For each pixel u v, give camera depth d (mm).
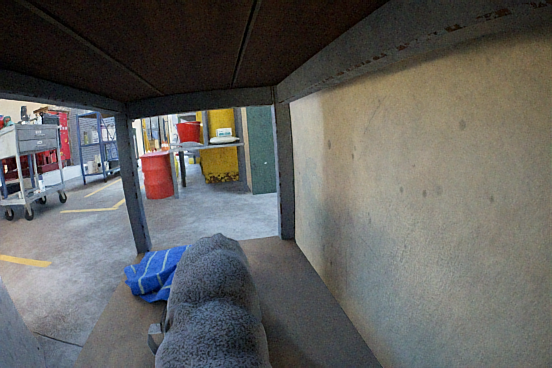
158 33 202
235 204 1656
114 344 265
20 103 5068
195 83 464
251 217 1374
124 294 405
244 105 568
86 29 151
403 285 238
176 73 367
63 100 278
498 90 92
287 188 603
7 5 66
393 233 271
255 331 191
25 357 221
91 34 164
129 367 225
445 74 152
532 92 56
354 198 380
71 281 705
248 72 416
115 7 133
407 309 220
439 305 164
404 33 129
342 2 153
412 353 184
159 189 1947
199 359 151
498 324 74
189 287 270
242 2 162
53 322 459
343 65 238
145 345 274
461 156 151
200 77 418
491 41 82
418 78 193
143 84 404
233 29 219
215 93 556
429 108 187
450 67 142
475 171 134
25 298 525
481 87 111
